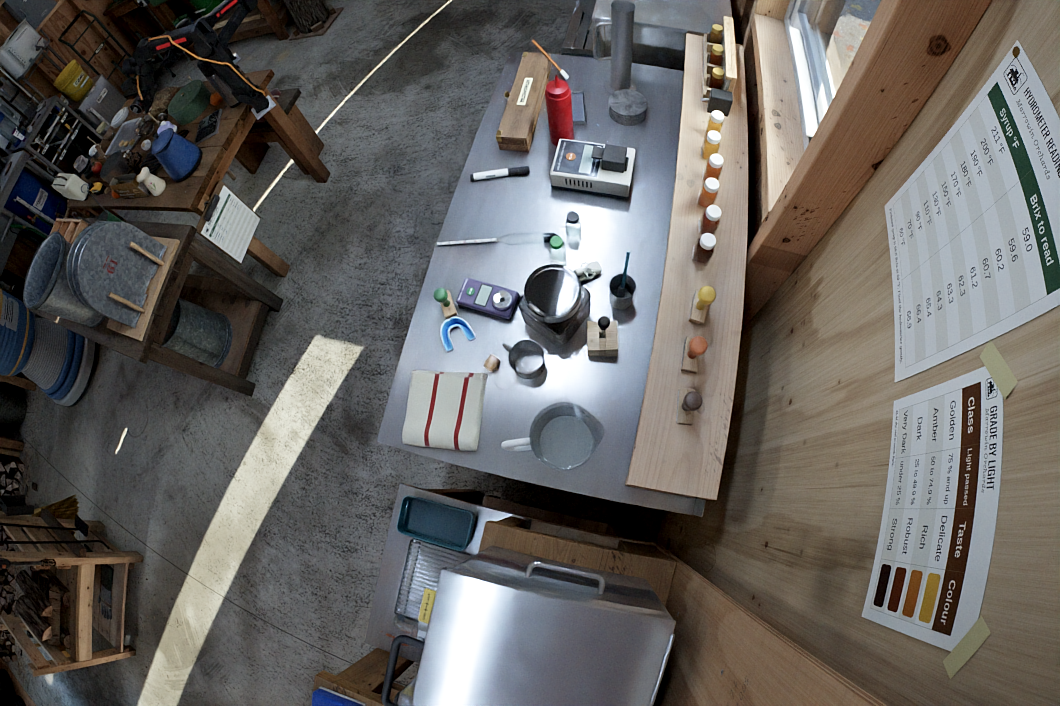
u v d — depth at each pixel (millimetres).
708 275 764
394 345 1934
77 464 1974
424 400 910
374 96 2393
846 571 390
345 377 1919
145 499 1863
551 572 663
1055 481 156
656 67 1107
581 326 925
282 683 1555
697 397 641
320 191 2228
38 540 1284
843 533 422
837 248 581
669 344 739
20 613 1107
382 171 2210
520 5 2516
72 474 1960
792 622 465
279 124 1770
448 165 2169
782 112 739
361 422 1857
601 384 889
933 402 316
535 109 1045
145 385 2048
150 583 1730
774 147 717
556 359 912
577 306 813
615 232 975
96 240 1058
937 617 228
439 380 917
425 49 2471
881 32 296
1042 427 179
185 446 1918
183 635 1641
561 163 973
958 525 243
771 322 854
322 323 2005
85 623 1322
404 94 2364
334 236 2131
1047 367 182
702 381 716
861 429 443
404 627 721
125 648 1557
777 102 746
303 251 2131
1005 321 231
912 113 360
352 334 1972
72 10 1937
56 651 1151
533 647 499
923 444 319
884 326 429
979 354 261
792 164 704
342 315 2004
